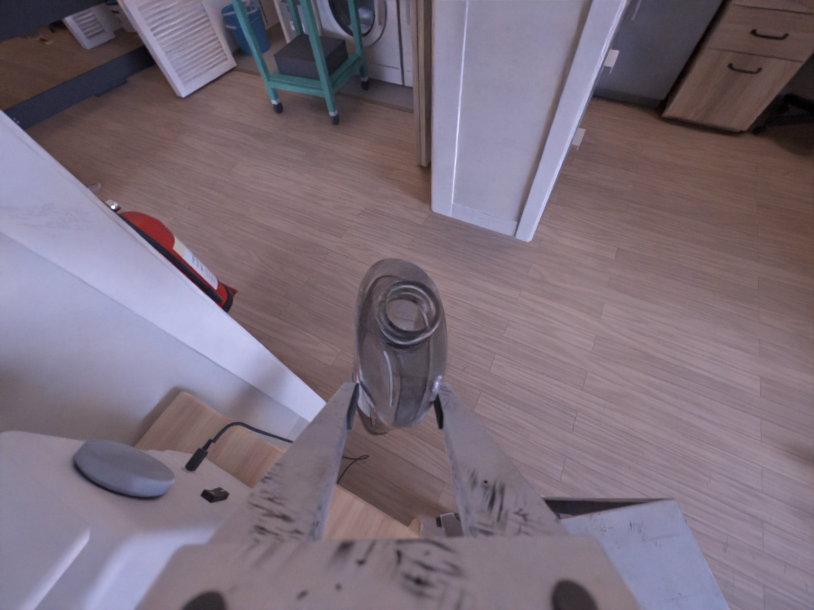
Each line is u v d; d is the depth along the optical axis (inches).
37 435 9.54
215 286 40.22
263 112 88.70
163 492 9.74
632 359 49.73
